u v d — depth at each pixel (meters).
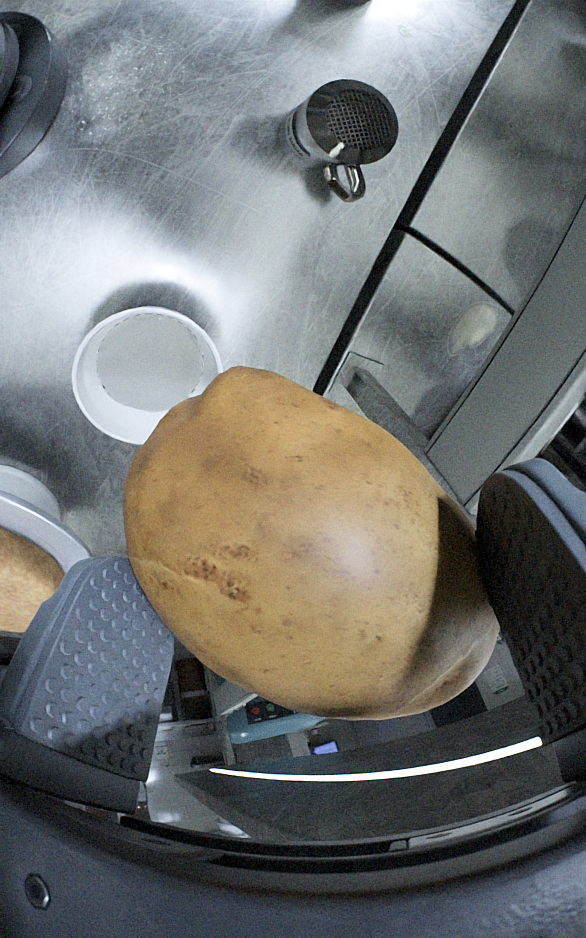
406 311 0.349
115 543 0.510
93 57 0.074
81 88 0.096
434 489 0.071
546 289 0.167
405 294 0.332
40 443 0.337
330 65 0.129
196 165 0.189
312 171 0.214
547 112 0.138
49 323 0.247
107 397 0.301
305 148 0.162
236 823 0.203
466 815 0.074
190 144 0.172
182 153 0.177
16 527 0.280
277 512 0.057
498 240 0.289
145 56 0.092
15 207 0.154
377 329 0.360
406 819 0.094
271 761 0.633
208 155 0.184
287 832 0.126
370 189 0.235
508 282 0.337
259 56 0.115
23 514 0.272
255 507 0.057
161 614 0.063
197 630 0.058
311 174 0.216
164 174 0.187
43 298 0.228
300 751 2.414
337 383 0.400
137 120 0.140
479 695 4.486
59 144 0.130
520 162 0.204
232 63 0.118
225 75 0.126
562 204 0.243
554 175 0.211
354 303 0.332
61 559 0.338
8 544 0.267
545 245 0.295
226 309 0.301
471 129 0.179
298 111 0.136
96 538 0.488
